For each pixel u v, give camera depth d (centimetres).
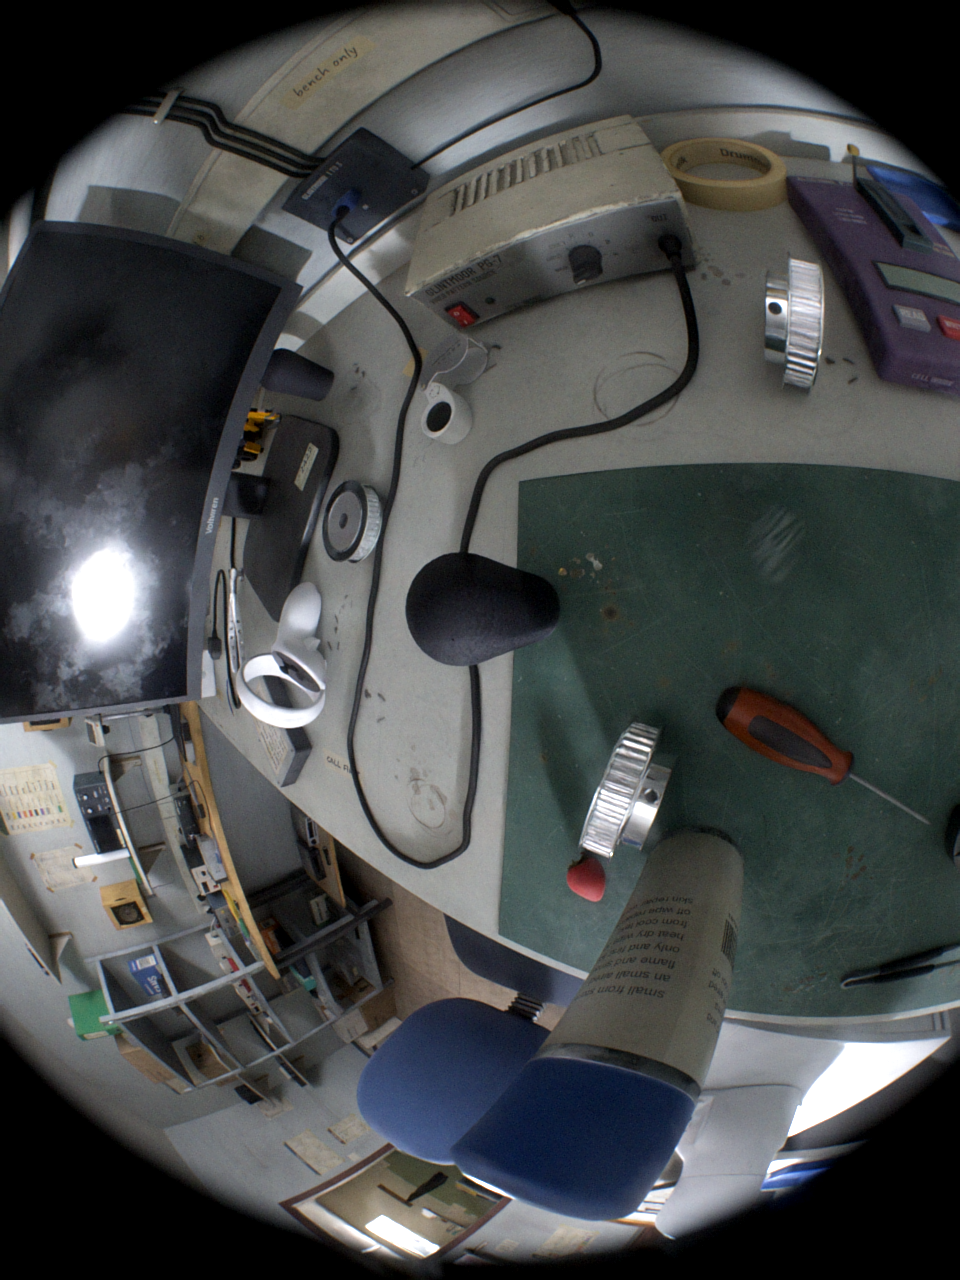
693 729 17.0
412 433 27.8
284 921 143.1
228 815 146.3
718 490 15.6
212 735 142.8
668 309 15.6
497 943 67.6
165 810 116.7
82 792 74.2
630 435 18.2
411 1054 45.8
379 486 30.2
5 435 9.2
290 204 16.2
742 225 10.9
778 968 12.4
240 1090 80.2
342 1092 128.2
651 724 18.3
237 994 124.0
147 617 29.6
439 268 16.9
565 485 20.4
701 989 7.0
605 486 19.1
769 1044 14.1
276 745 40.3
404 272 28.5
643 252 13.4
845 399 10.9
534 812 22.6
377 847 33.8
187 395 22.1
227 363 23.1
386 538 29.8
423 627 15.3
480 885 26.0
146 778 113.0
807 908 12.2
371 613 30.7
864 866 10.6
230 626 52.2
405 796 30.3
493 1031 52.4
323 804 39.6
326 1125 87.2
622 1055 5.1
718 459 15.6
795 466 13.2
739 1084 13.8
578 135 9.6
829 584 12.8
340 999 167.1
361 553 29.6
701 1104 14.8
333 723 36.2
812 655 13.4
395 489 28.6
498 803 24.6
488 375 23.3
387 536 29.7
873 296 6.2
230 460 29.0
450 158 15.6
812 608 13.4
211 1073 68.0
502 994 125.6
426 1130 25.0
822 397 11.7
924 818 8.0
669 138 8.8
